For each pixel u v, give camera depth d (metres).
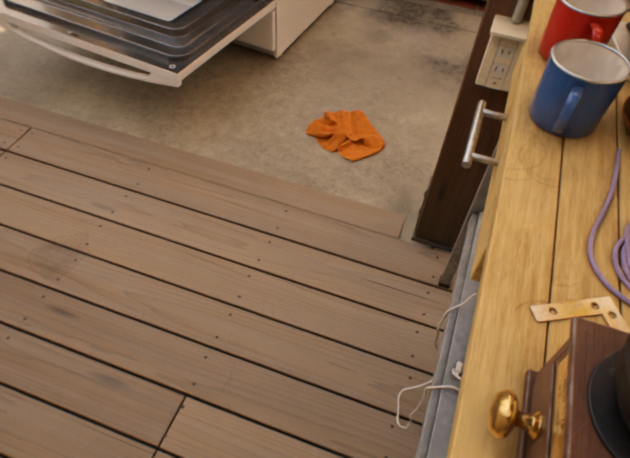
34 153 1.608
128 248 1.395
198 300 1.303
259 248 1.415
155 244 1.408
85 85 1.851
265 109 1.812
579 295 0.463
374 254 1.420
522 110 0.630
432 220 1.389
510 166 0.566
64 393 1.140
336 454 1.093
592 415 0.298
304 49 2.062
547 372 0.372
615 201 0.540
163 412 1.123
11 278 1.319
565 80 0.554
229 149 1.674
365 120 1.789
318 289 1.347
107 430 1.094
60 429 1.091
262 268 1.374
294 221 1.481
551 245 0.498
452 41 2.150
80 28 1.569
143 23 1.554
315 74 1.958
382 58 2.046
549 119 0.593
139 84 1.869
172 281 1.335
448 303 1.331
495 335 0.434
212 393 1.154
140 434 1.092
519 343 0.430
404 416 1.143
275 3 1.807
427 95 1.906
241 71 1.948
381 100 1.874
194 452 1.074
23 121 1.701
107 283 1.323
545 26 0.761
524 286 0.466
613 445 0.287
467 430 0.383
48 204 1.480
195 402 1.140
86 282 1.322
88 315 1.262
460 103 1.106
